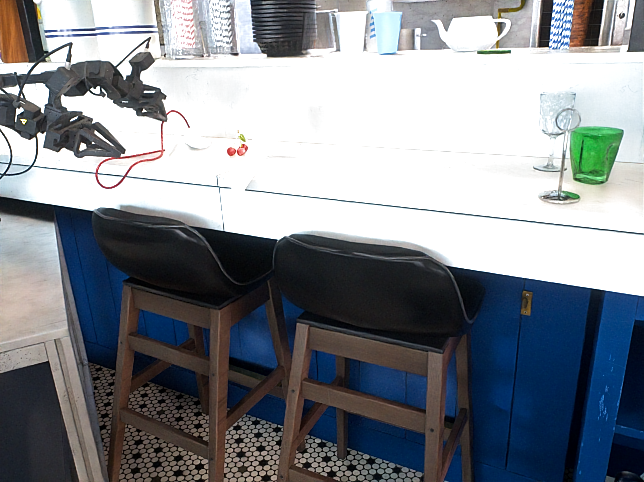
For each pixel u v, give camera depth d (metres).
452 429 1.285
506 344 1.329
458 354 1.298
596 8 3.392
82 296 2.076
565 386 1.294
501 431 1.417
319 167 1.203
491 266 0.965
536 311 1.267
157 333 1.940
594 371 0.978
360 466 1.616
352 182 1.082
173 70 1.625
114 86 1.287
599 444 1.020
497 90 1.224
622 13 3.299
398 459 1.606
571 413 1.310
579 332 1.236
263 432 1.770
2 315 0.970
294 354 1.229
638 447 1.445
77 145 0.993
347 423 1.600
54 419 1.480
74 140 0.988
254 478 1.588
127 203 1.347
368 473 1.589
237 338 1.759
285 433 1.257
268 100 1.507
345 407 1.200
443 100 1.286
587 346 1.438
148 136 1.694
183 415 1.865
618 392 0.970
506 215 0.918
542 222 0.904
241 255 1.441
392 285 0.988
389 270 0.978
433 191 1.001
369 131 1.399
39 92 1.930
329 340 1.199
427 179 1.082
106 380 2.076
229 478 1.591
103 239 1.302
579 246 0.884
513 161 1.198
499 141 1.258
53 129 0.956
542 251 0.914
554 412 1.330
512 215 0.914
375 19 1.383
